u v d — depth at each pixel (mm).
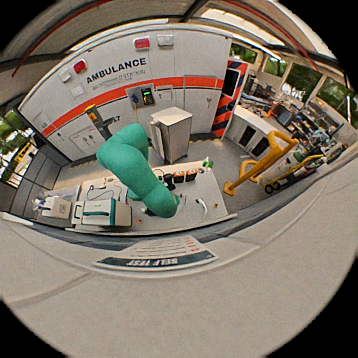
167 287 51
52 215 409
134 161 166
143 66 865
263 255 50
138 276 73
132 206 593
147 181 212
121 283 55
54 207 443
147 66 875
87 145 1910
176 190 625
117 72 857
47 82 485
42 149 1390
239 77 839
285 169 888
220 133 1937
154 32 456
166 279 67
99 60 621
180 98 1404
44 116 884
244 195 1339
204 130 2124
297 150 1725
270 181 1240
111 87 1031
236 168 1614
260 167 743
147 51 681
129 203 605
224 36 426
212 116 1771
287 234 54
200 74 1018
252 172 863
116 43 494
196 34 475
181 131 1221
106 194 650
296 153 669
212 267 72
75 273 51
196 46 631
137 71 916
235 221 322
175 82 1142
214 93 1306
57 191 708
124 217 455
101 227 527
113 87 1041
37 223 450
